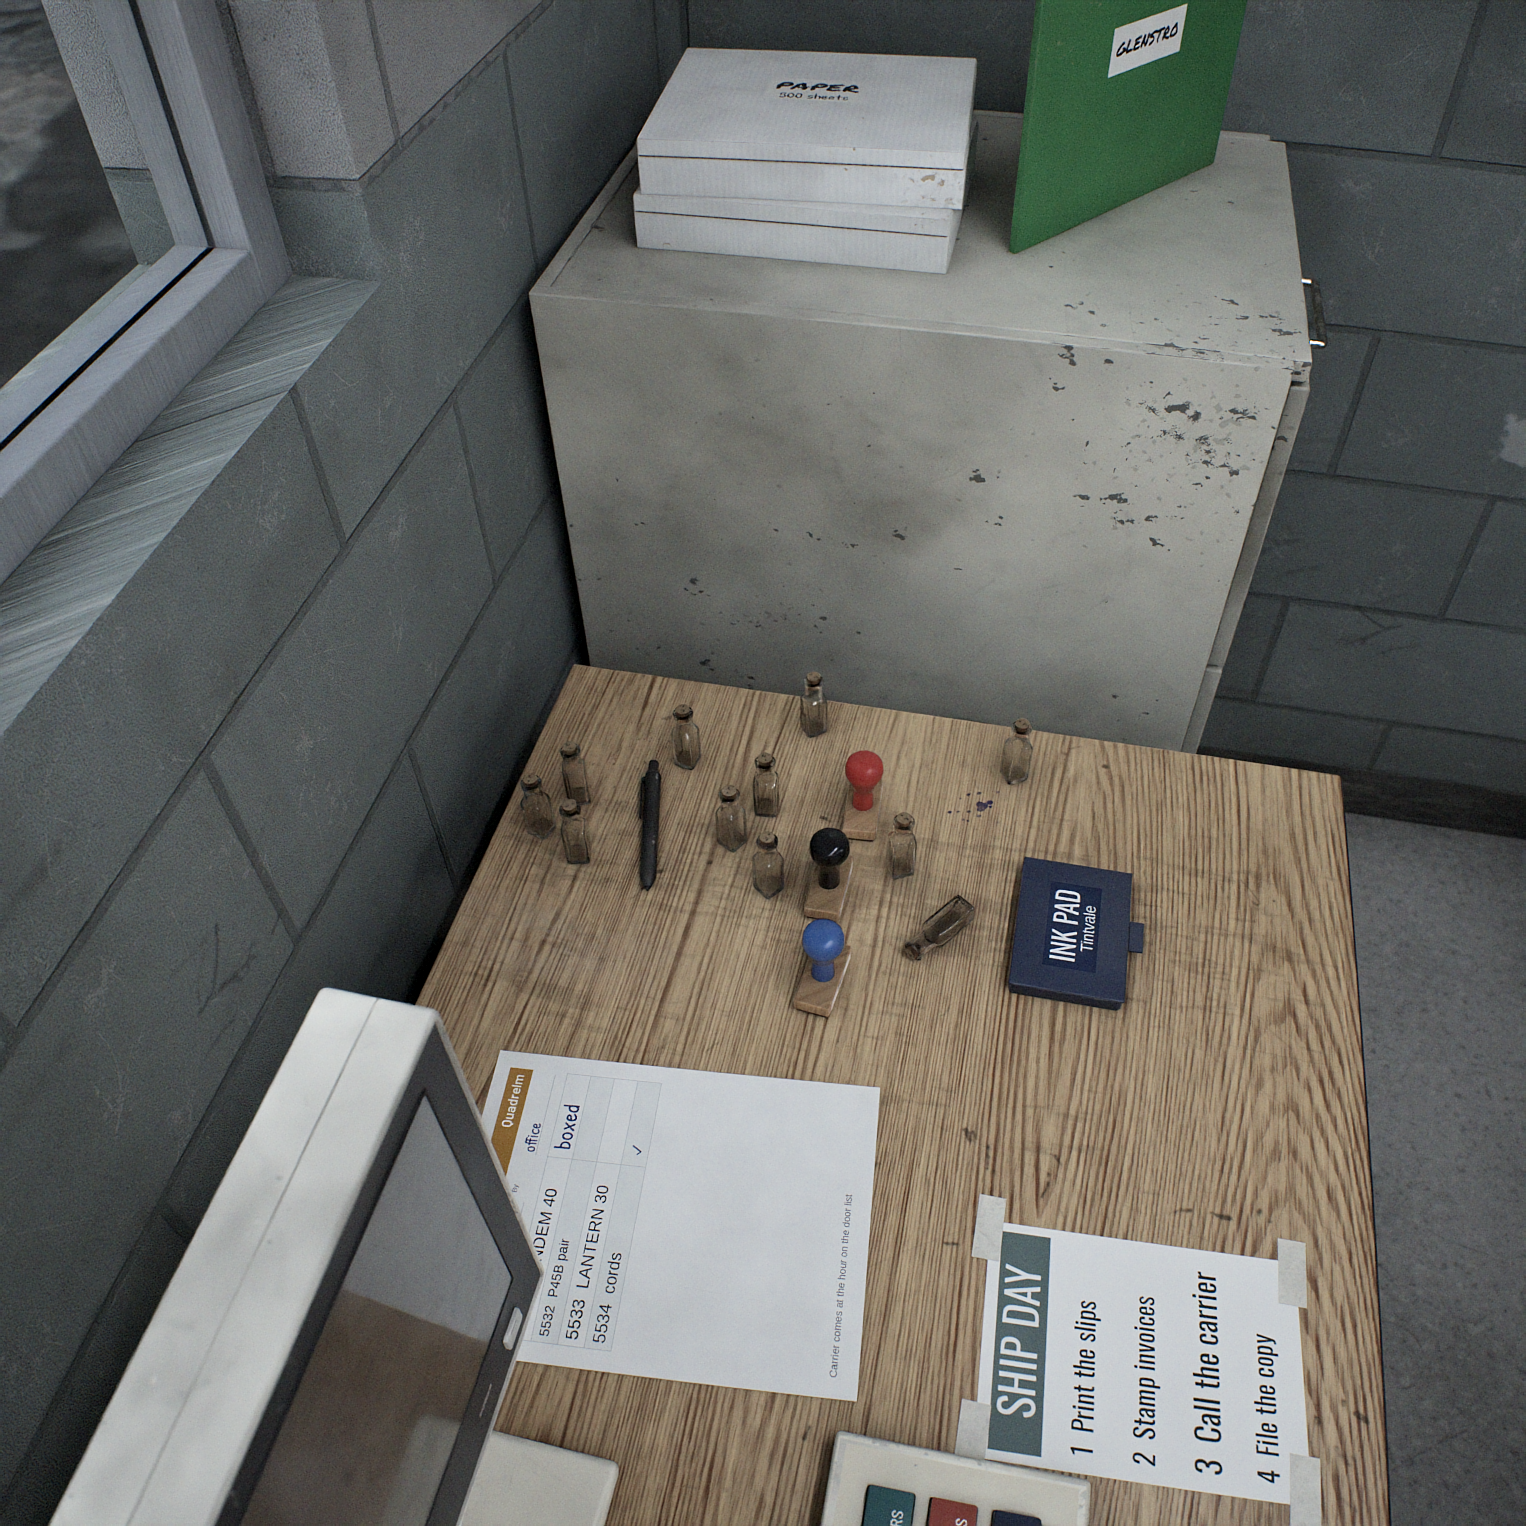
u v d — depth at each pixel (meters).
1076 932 0.999
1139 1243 0.851
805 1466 0.766
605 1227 0.867
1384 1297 1.544
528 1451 0.761
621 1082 0.939
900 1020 0.970
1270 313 1.073
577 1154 0.902
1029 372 1.069
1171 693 1.290
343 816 0.981
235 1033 0.873
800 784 1.127
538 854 1.082
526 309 1.172
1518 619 1.720
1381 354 1.499
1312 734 1.953
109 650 0.691
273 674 0.856
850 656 1.351
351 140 0.842
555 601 1.367
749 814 1.106
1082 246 1.155
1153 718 1.320
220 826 0.821
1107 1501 0.748
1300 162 1.364
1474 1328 1.514
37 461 0.708
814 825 1.096
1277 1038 0.951
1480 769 1.928
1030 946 0.991
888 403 1.121
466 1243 0.632
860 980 0.994
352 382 0.896
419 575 1.046
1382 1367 0.796
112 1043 0.742
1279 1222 0.858
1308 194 1.386
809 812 1.106
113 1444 0.434
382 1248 0.532
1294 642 1.835
